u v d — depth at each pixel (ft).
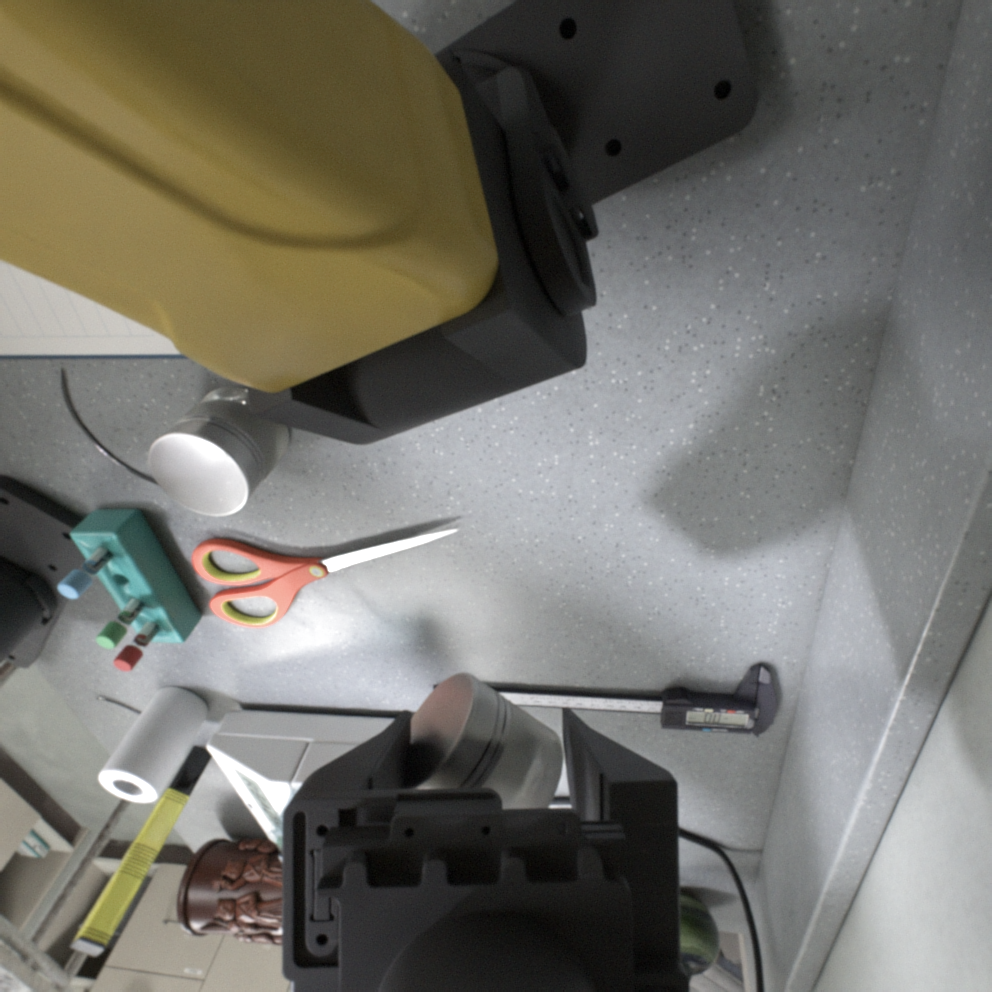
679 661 1.359
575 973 0.502
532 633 1.372
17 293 1.023
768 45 0.721
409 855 0.551
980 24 0.637
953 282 0.696
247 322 0.372
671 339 0.941
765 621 1.254
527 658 1.425
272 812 1.643
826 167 0.783
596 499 1.135
